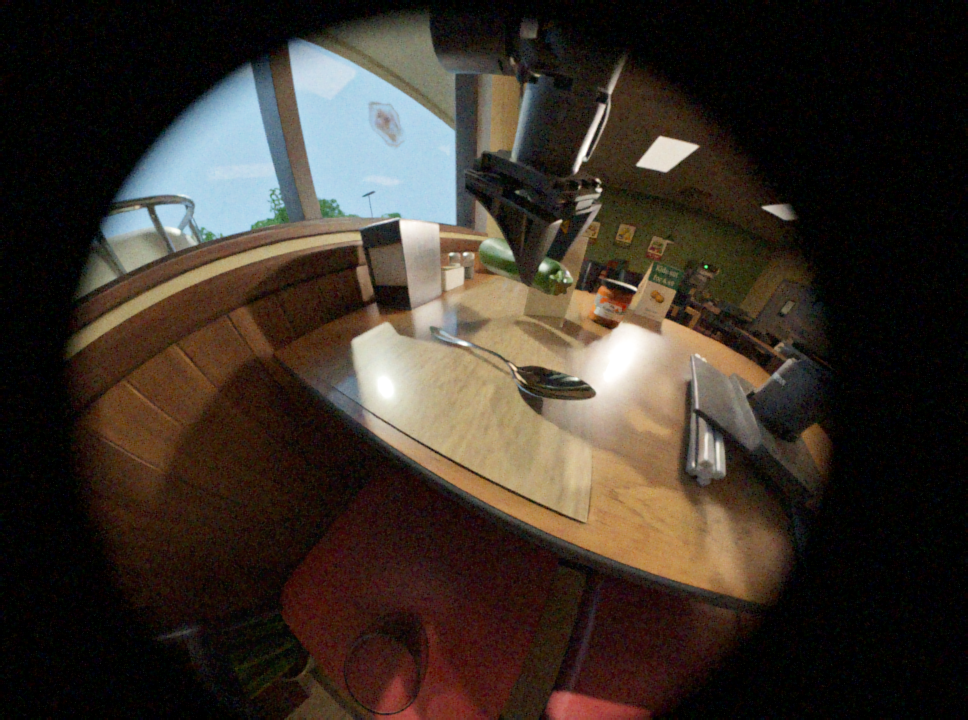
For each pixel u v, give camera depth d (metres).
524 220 0.105
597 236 3.215
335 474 0.511
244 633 0.147
